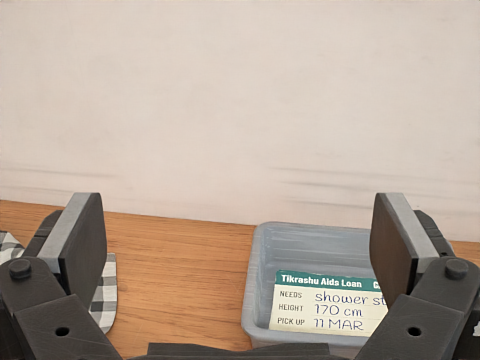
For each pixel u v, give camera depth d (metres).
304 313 0.447
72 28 0.430
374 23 0.402
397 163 0.480
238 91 0.453
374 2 0.391
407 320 0.089
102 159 0.513
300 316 0.445
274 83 0.444
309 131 0.469
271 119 0.466
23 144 0.512
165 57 0.440
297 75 0.438
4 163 0.530
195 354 0.092
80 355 0.080
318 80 0.438
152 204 0.542
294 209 0.526
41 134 0.502
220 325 0.443
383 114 0.451
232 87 0.451
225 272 0.488
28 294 0.102
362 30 0.407
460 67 0.414
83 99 0.473
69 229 0.129
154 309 0.454
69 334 0.085
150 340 0.429
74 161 0.518
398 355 0.081
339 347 0.393
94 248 0.144
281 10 0.404
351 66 0.427
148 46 0.435
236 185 0.515
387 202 0.143
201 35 0.424
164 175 0.517
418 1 0.386
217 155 0.496
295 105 0.455
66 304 0.092
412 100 0.439
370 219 0.524
